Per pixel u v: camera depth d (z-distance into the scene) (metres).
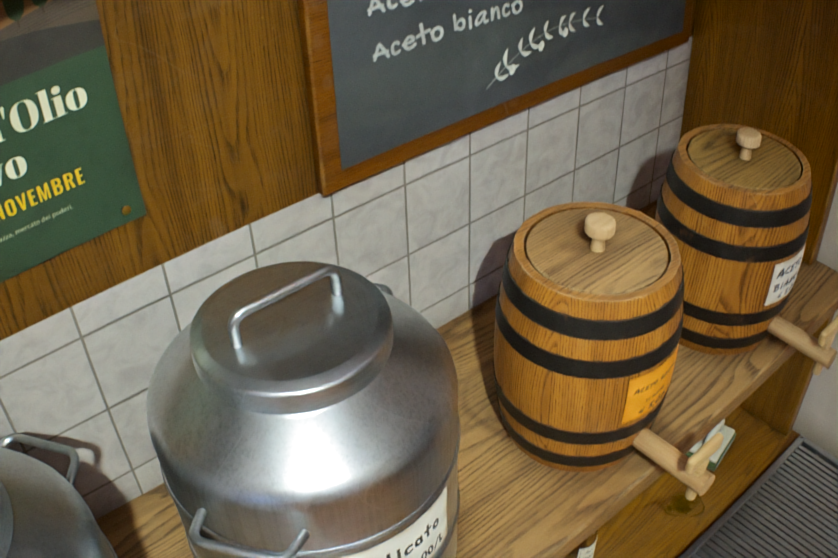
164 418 0.698
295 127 0.867
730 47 1.219
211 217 0.851
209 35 0.751
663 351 0.867
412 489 0.692
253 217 0.887
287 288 0.687
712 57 1.255
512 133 1.095
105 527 0.925
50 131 0.688
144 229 0.805
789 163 1.016
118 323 0.835
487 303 1.226
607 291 0.829
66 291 0.777
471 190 1.095
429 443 0.690
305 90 0.853
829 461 1.367
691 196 1.009
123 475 0.932
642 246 0.885
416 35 0.890
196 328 0.704
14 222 0.703
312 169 0.908
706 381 1.082
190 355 0.730
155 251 0.825
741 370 1.094
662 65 1.251
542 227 0.918
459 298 1.188
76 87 0.686
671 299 0.845
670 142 1.370
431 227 1.079
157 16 0.708
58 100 0.680
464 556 0.890
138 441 0.924
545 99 1.079
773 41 1.151
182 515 0.744
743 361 1.107
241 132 0.827
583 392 0.872
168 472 0.694
